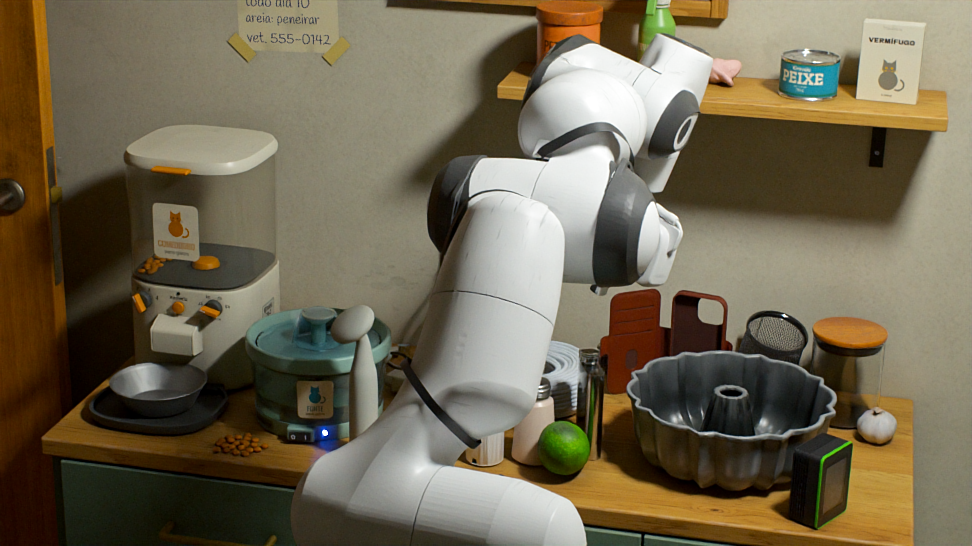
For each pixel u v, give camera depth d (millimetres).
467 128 2431
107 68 2529
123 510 2238
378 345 2242
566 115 1605
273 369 2209
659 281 2041
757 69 2310
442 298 1467
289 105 2482
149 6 2482
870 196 2331
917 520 2469
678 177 2384
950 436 2416
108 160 2578
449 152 2449
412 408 1430
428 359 1448
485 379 1427
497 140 2427
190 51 2490
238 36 2463
